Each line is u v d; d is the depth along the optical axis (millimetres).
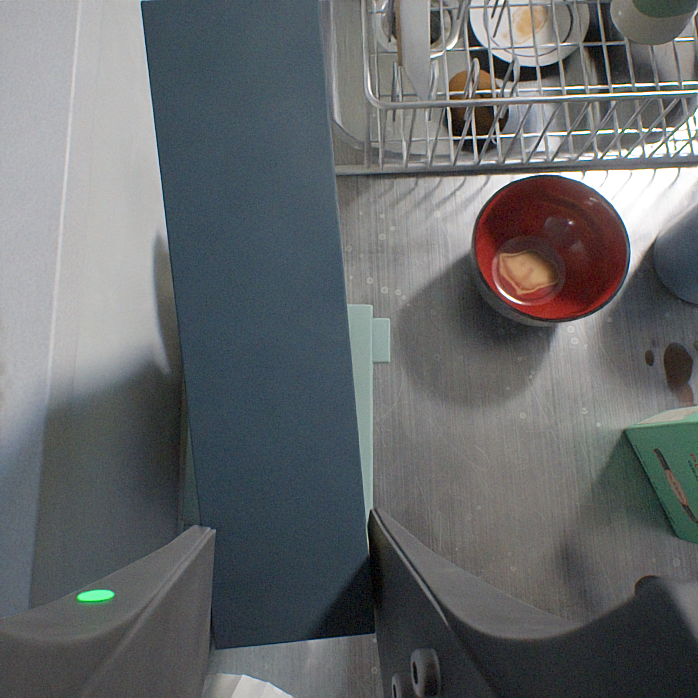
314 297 112
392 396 437
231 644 117
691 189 462
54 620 65
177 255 110
